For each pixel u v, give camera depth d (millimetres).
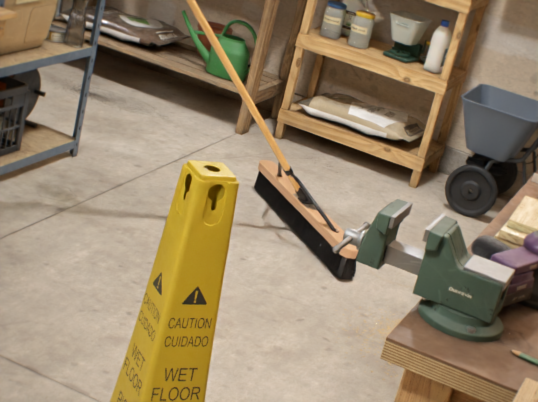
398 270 4822
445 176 6165
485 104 5909
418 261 2218
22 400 3297
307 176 5648
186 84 6632
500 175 5715
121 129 5650
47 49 4779
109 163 5187
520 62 5932
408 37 5769
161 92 6374
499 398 2039
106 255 4303
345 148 6211
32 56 4637
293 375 3795
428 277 2192
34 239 4286
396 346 2093
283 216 5018
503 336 2216
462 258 2204
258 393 3637
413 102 6204
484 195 5591
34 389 3363
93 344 3679
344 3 6043
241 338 3948
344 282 4580
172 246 2667
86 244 4351
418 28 5741
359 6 6020
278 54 6442
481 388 2048
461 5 5540
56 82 6101
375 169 5997
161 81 6571
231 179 2623
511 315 2318
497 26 5933
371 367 3973
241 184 5332
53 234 4364
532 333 2261
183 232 2624
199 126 5977
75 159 5135
